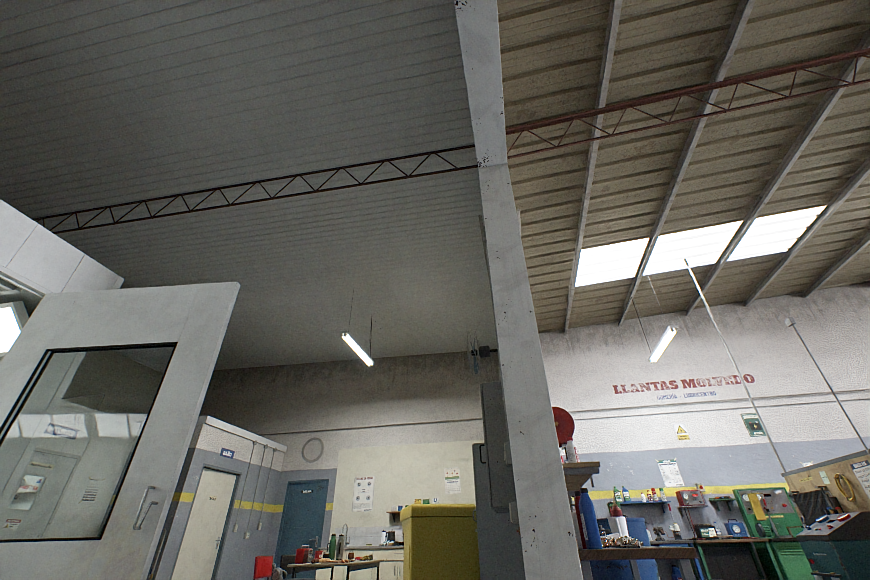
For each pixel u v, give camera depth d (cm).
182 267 604.7
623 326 816.8
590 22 343.8
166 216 460.4
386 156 426.8
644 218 562.7
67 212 505.0
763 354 732.0
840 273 729.6
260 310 716.8
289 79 357.2
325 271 610.1
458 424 776.0
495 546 360.0
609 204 533.9
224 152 425.1
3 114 388.8
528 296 230.3
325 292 661.6
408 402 821.9
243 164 437.7
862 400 661.0
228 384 938.0
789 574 522.7
